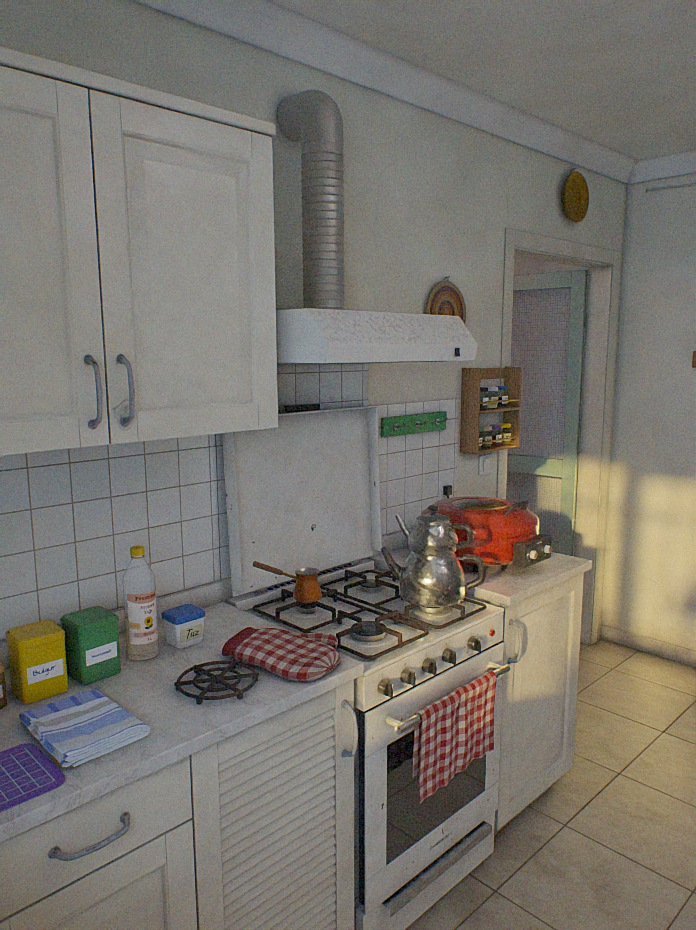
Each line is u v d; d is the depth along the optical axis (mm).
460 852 2014
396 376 2508
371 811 1742
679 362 3496
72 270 1329
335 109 1929
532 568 2356
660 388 3578
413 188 2456
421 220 2504
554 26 2010
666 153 3319
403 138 2391
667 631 3701
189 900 1396
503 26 2009
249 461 2051
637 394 3666
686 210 3389
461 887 2142
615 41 2109
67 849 1197
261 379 1672
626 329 3667
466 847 2035
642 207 3535
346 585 2162
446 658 1876
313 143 1925
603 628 3954
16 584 1645
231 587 2099
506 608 2118
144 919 1327
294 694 1501
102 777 1209
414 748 1775
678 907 2063
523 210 2947
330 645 1701
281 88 2016
